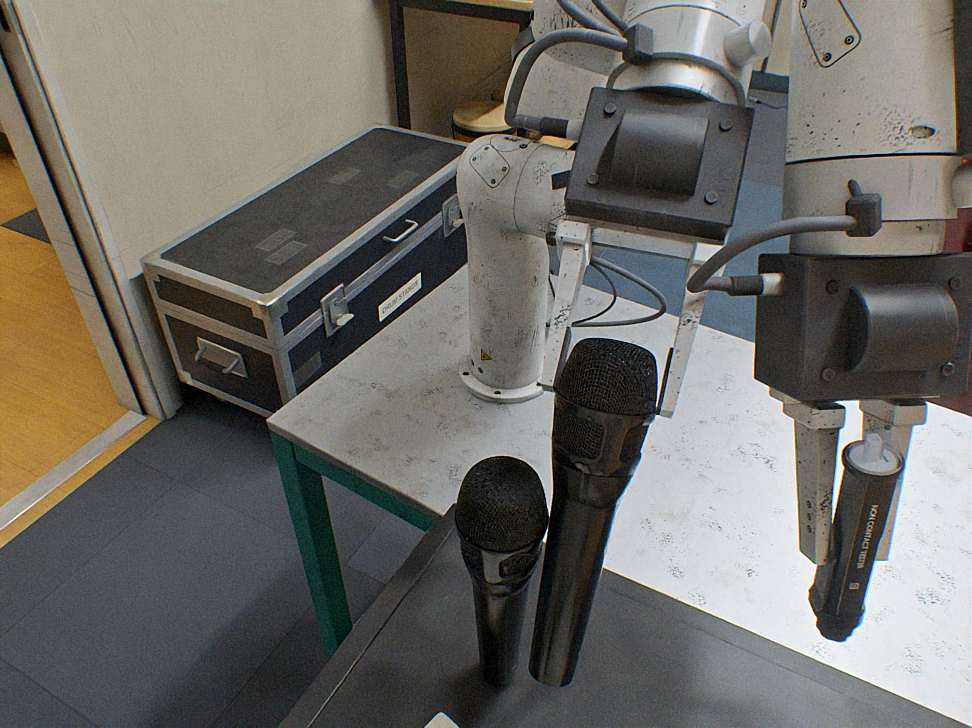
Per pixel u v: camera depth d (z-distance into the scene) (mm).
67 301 2436
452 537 587
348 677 499
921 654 676
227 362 1775
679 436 892
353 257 1792
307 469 963
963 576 739
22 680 1441
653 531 784
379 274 1913
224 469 1862
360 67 2276
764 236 326
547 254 868
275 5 1908
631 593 551
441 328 1061
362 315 1904
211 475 1847
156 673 1451
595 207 380
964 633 692
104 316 1808
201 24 1730
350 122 2313
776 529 785
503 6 2024
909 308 334
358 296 1862
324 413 926
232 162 1940
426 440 889
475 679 497
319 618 1181
